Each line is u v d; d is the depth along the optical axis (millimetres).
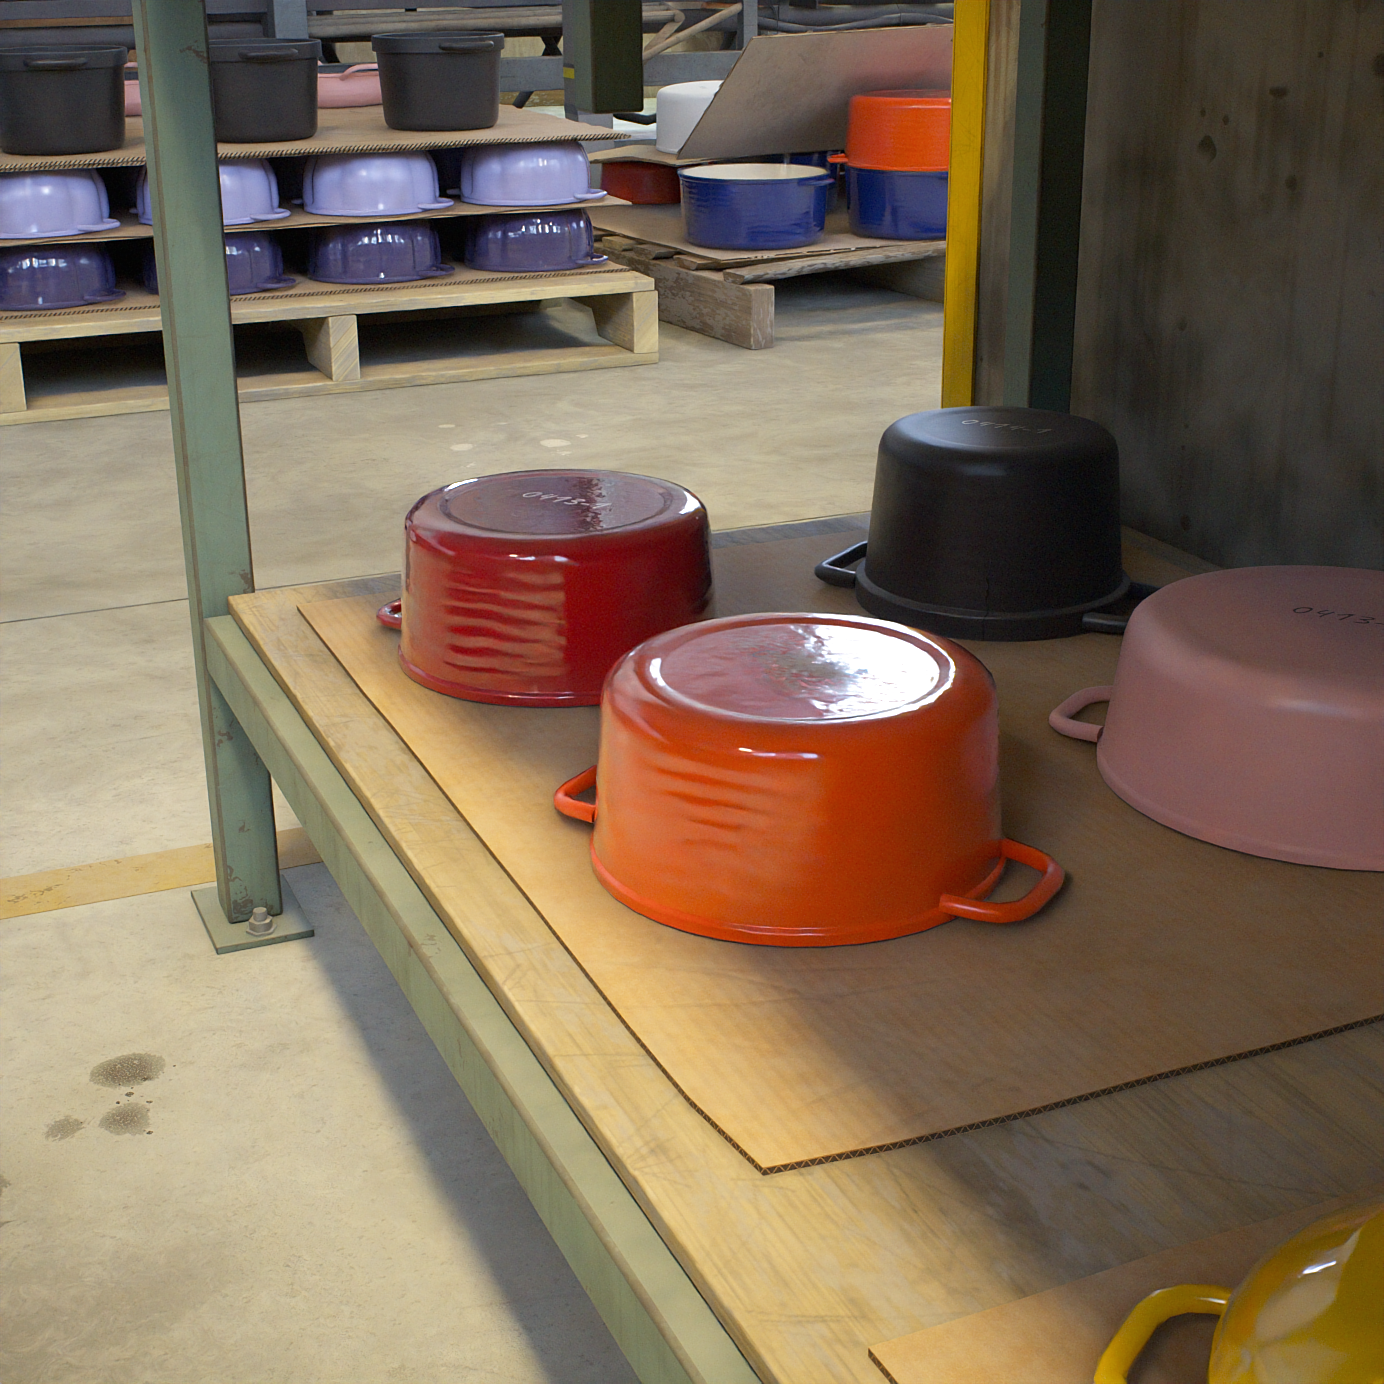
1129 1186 719
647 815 897
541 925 912
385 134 3289
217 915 1463
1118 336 1598
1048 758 1080
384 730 1135
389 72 3306
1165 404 1554
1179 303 1520
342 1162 1178
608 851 931
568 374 3265
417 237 3246
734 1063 792
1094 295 1620
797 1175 727
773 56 3622
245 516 1357
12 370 2937
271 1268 1084
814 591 1355
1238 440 1479
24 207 2978
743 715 884
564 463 2720
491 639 1150
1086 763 1073
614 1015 835
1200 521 1535
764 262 3641
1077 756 1082
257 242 3151
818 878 873
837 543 1460
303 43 3146
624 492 1237
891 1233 694
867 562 1325
